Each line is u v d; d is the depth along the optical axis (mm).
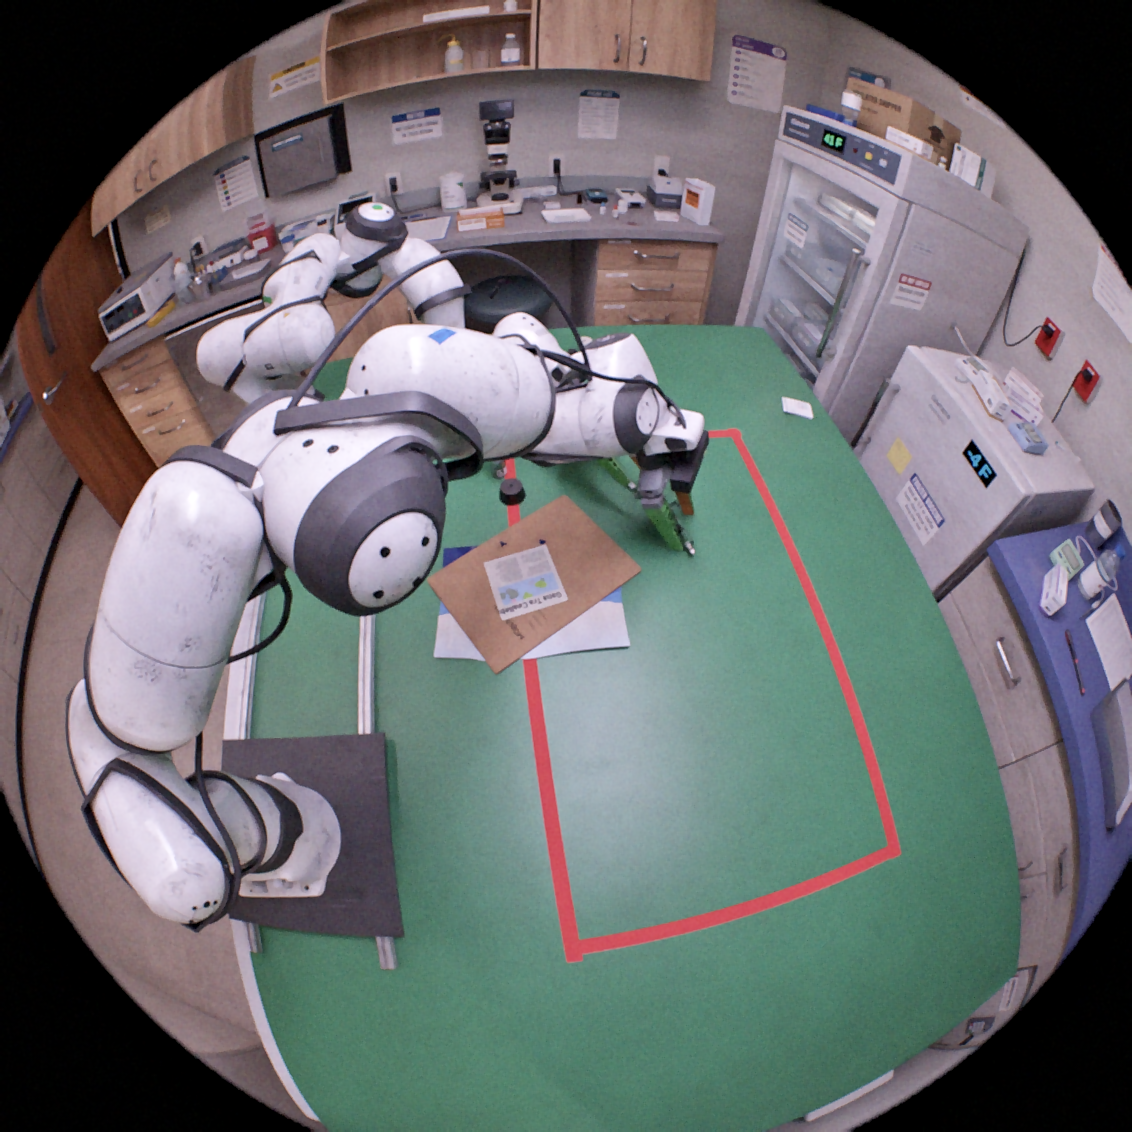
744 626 777
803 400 1113
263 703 672
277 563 294
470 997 469
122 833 203
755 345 1240
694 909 547
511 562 824
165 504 205
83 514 1873
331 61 795
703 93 1337
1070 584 716
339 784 595
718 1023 448
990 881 511
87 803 201
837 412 1331
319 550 249
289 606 351
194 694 246
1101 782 469
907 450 1068
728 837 601
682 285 1704
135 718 213
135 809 223
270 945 466
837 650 756
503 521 875
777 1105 337
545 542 847
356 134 1280
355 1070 365
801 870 569
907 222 774
